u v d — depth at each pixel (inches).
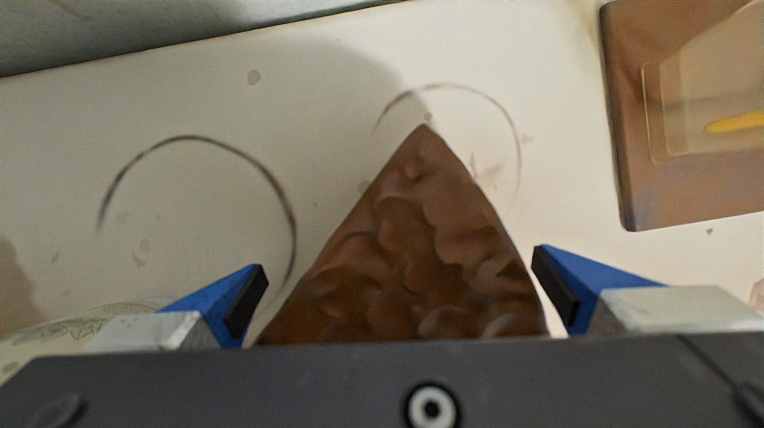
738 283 5.72
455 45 5.53
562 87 5.55
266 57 5.60
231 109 5.67
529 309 3.22
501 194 5.69
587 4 5.45
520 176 5.66
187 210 5.81
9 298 5.98
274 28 5.56
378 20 5.53
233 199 5.78
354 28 5.54
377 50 5.56
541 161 5.64
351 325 3.22
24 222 5.87
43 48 5.81
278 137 5.69
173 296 5.92
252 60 5.61
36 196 5.84
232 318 3.29
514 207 5.70
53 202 5.84
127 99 5.69
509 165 5.65
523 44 5.51
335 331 3.24
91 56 6.29
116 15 5.30
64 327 3.89
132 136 5.73
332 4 5.97
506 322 3.21
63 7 4.94
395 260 3.10
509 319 3.21
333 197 5.74
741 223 5.65
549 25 5.48
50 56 6.07
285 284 5.87
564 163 5.63
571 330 3.04
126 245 5.87
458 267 3.09
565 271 3.06
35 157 5.79
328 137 5.67
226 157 5.73
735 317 2.08
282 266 5.85
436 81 5.58
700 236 5.68
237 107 5.67
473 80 5.56
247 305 3.61
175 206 5.81
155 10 5.34
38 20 5.12
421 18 5.51
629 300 2.31
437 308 3.14
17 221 5.88
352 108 5.63
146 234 5.85
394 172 3.13
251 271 3.90
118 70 5.66
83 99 5.71
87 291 5.94
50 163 5.79
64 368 2.06
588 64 5.51
